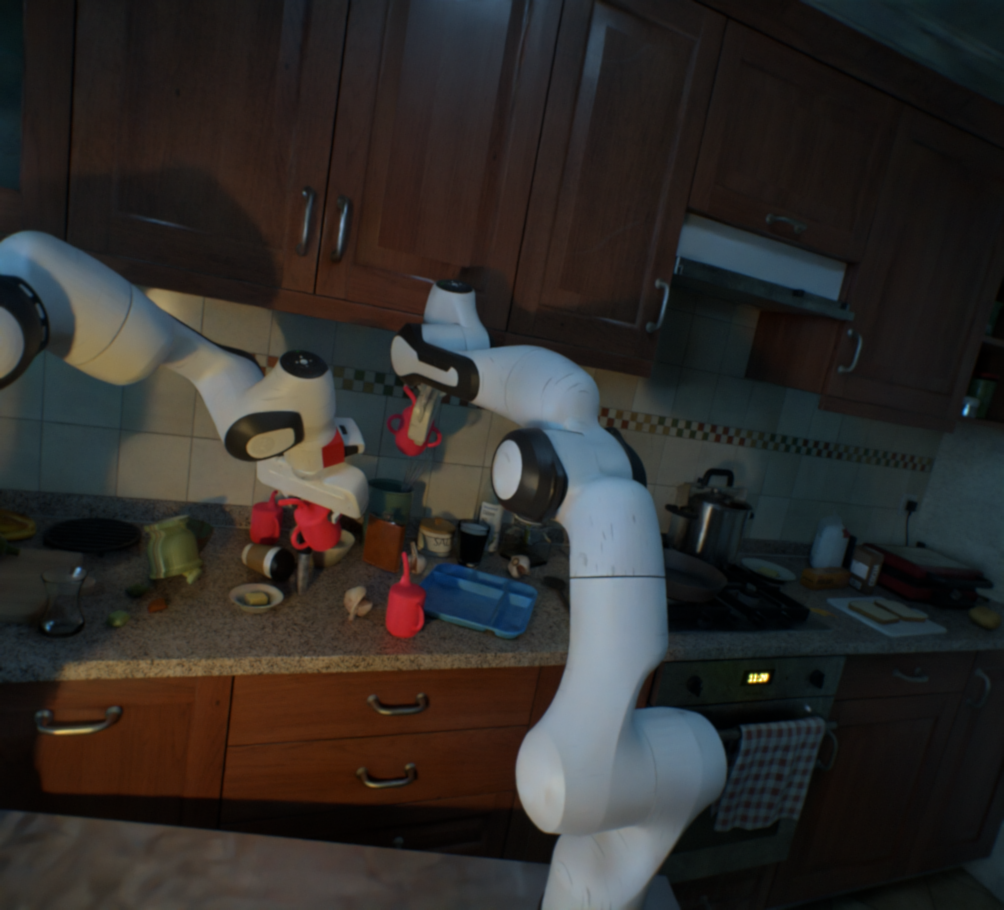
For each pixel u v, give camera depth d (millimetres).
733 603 1691
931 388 1962
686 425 2041
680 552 1903
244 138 1134
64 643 1004
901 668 1803
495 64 1263
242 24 1095
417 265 1301
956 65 2078
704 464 2107
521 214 1351
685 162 1465
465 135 1273
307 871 907
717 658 1476
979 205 1846
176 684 1061
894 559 2131
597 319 1476
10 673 938
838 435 2307
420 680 1232
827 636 1660
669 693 1456
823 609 1854
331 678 1162
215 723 1101
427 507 1778
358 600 1253
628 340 1518
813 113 1564
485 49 1249
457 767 1312
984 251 1898
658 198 1469
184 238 1135
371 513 1513
